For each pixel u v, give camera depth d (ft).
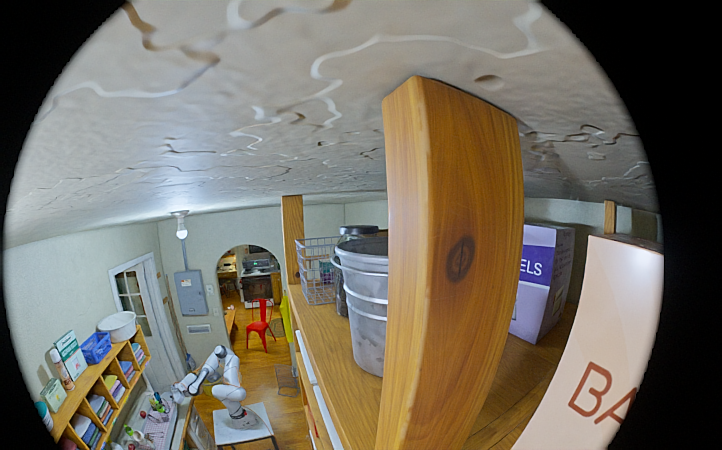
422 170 0.305
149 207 2.020
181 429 4.068
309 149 0.791
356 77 0.306
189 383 4.716
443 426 0.449
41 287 1.770
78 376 2.127
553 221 2.056
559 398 0.263
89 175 0.455
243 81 0.284
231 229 8.865
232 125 0.469
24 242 1.113
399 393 0.419
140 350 4.504
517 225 0.377
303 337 2.121
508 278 0.395
